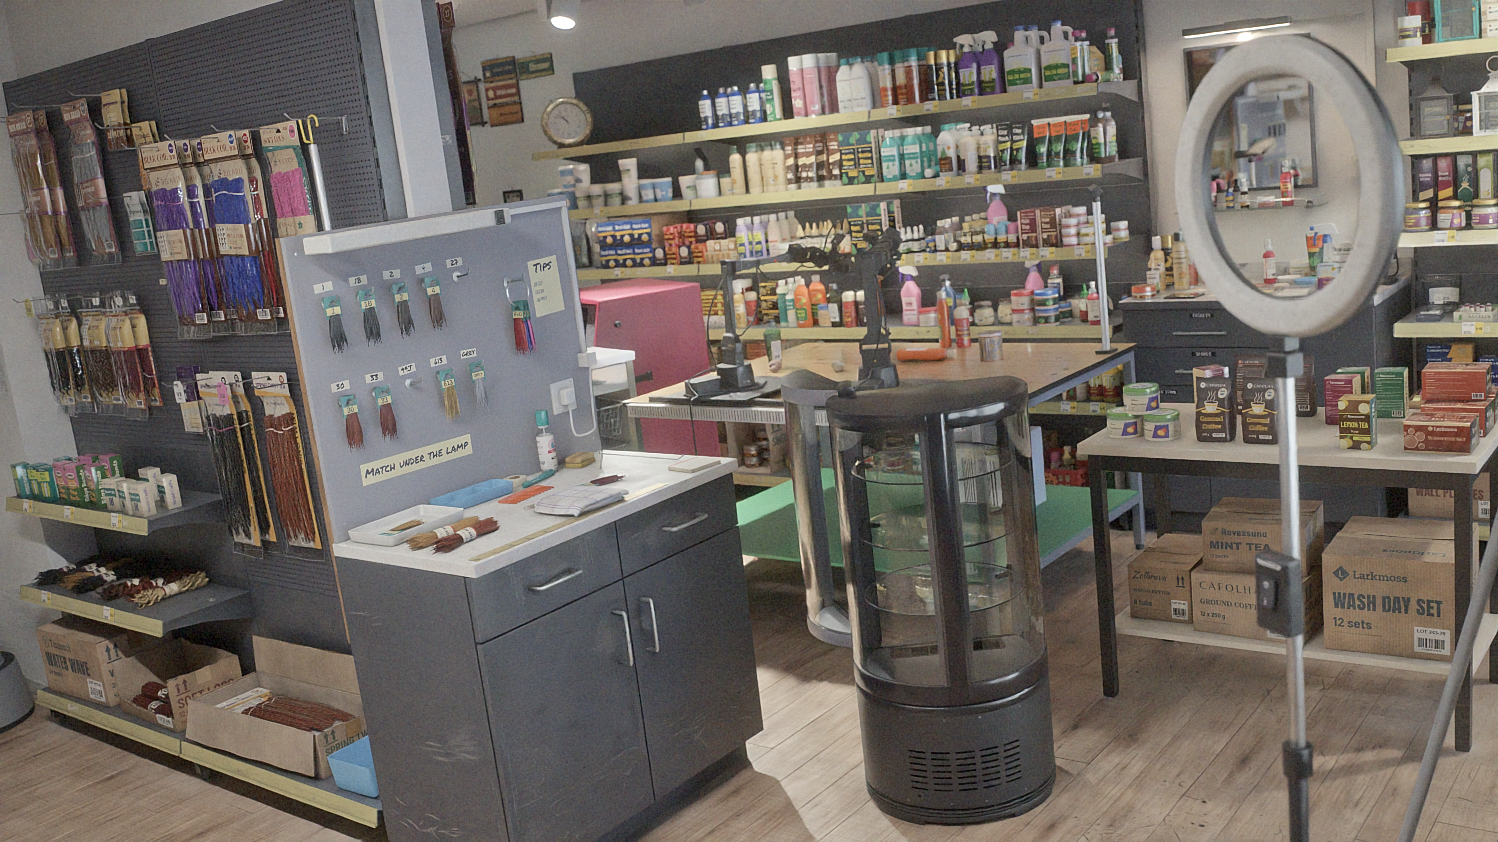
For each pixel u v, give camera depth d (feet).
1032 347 16.899
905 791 10.892
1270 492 16.198
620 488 10.830
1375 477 10.845
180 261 12.356
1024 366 15.740
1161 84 17.656
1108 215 18.132
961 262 18.164
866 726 11.157
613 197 21.887
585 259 23.114
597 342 18.759
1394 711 11.729
